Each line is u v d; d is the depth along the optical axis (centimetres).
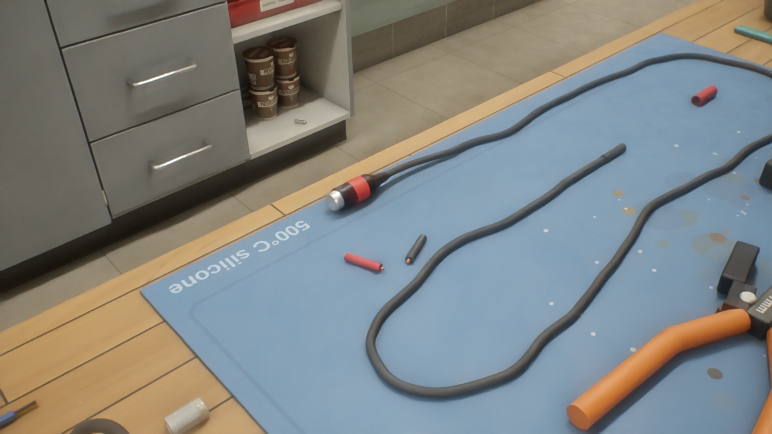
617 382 40.2
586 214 55.5
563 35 304.8
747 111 68.5
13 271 178.1
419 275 49.1
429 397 41.3
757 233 53.4
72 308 48.1
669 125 66.5
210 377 43.2
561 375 42.7
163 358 44.4
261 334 45.6
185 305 47.8
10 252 167.8
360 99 259.9
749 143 63.8
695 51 79.6
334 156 228.8
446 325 46.1
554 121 67.3
